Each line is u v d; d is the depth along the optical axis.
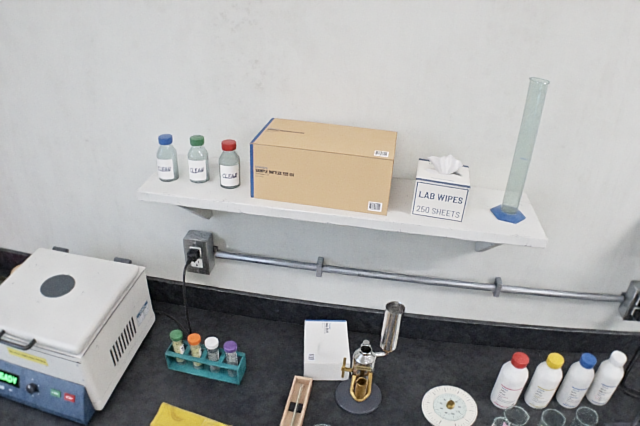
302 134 1.045
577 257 1.235
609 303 1.295
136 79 1.149
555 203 1.168
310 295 1.410
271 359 1.313
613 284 1.262
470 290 1.330
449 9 0.982
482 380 1.277
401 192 1.117
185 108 1.173
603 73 0.993
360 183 0.990
